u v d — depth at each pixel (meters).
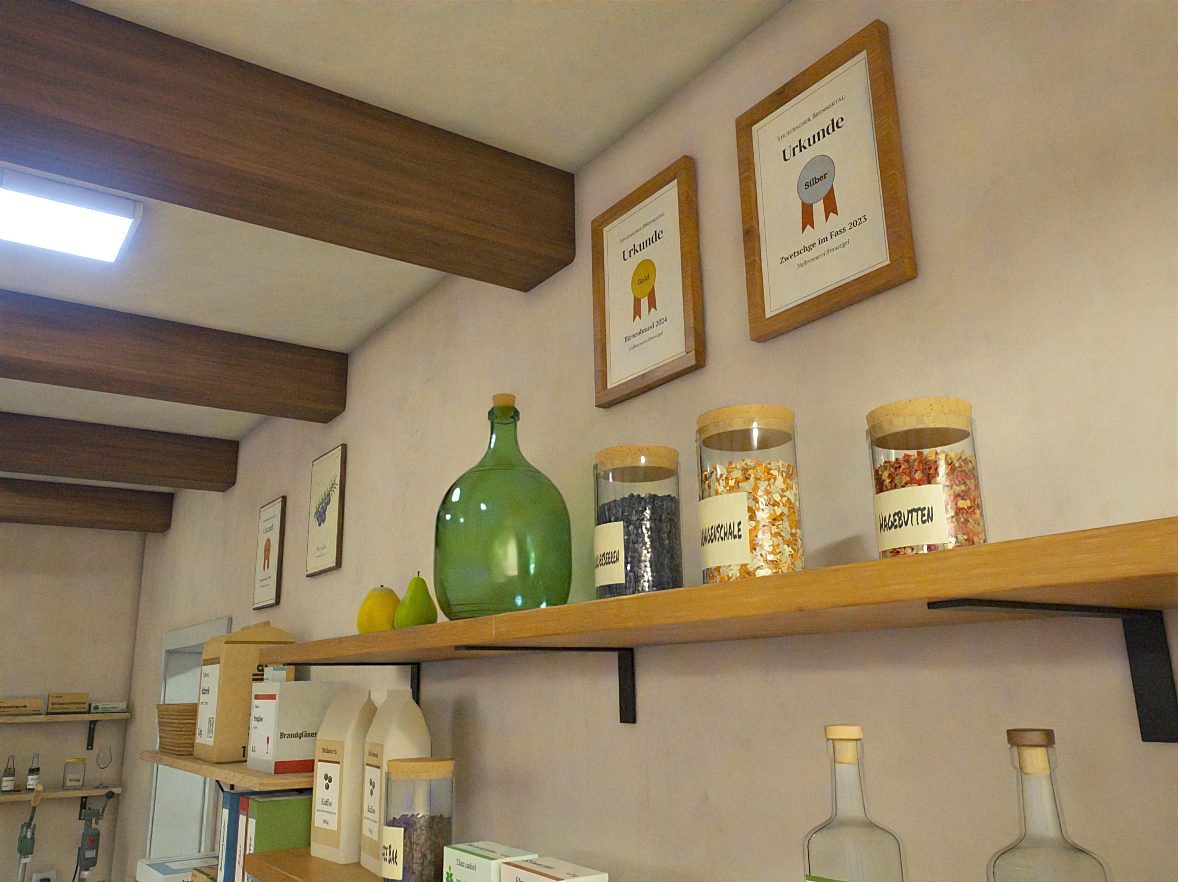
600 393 1.401
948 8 0.990
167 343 2.168
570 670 1.405
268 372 2.289
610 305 1.429
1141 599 0.633
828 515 1.034
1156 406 0.765
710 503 0.897
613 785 1.284
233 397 2.258
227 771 1.979
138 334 2.136
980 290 0.914
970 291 0.923
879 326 1.010
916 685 0.915
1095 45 0.849
